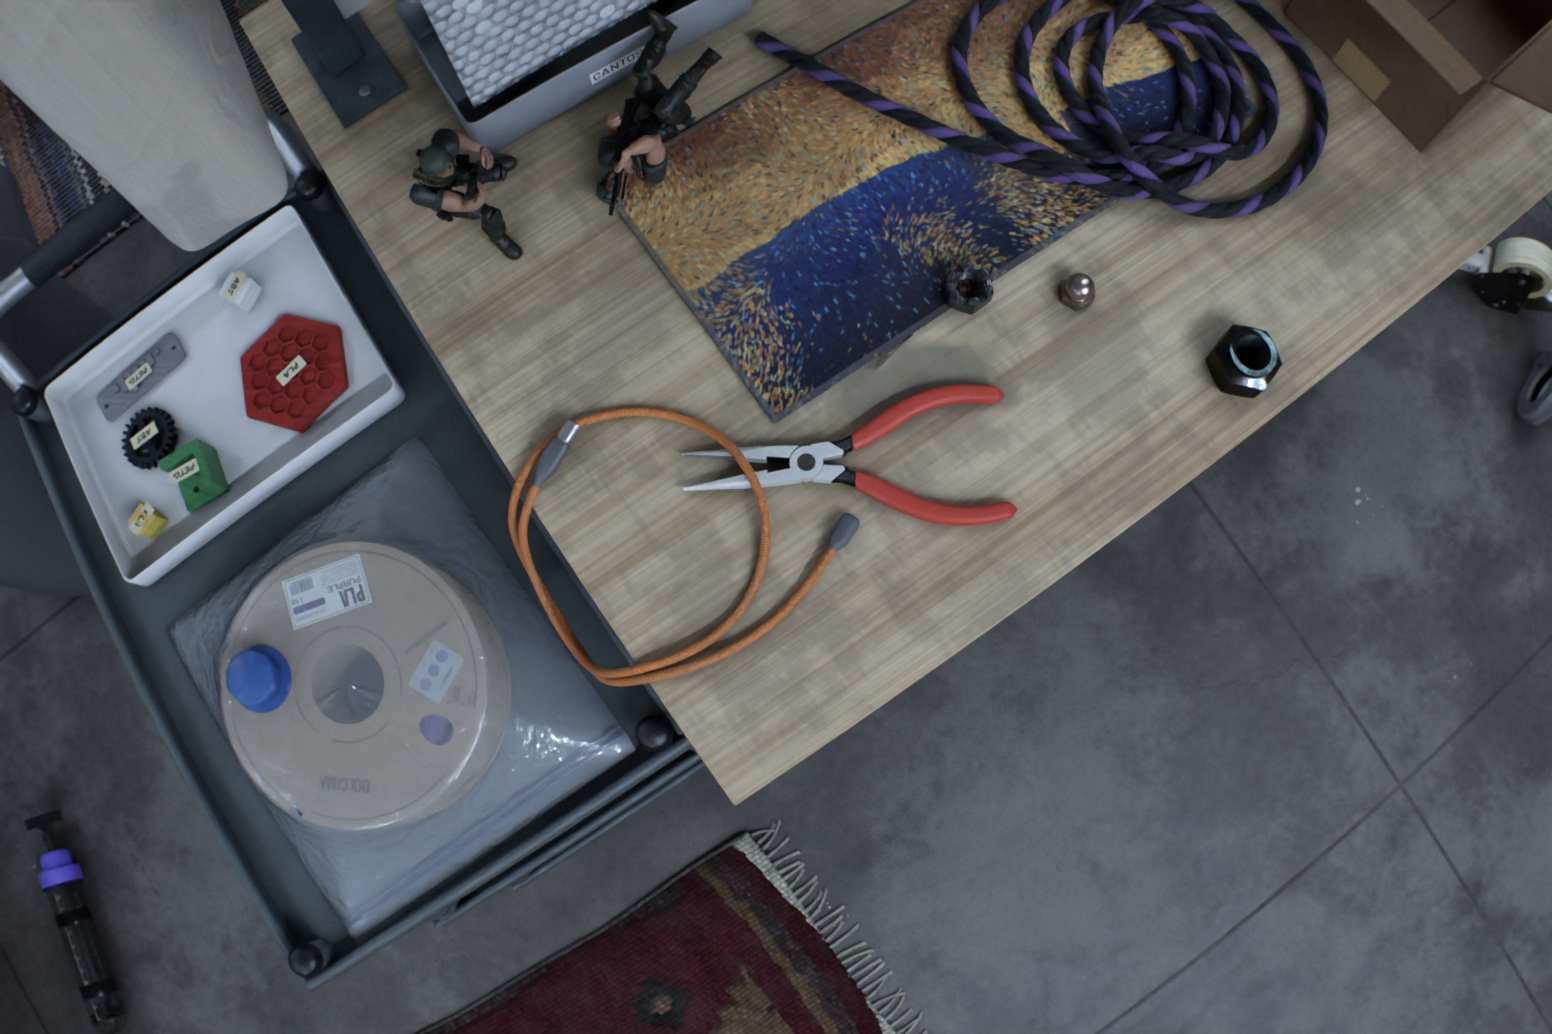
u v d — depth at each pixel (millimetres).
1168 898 1487
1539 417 1546
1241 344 697
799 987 1465
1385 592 1572
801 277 719
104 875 1501
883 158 736
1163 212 731
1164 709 1543
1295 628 1563
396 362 852
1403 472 1610
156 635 809
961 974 1471
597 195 714
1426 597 1569
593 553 687
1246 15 766
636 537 689
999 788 1525
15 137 1772
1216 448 696
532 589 814
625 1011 1459
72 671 1568
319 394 840
